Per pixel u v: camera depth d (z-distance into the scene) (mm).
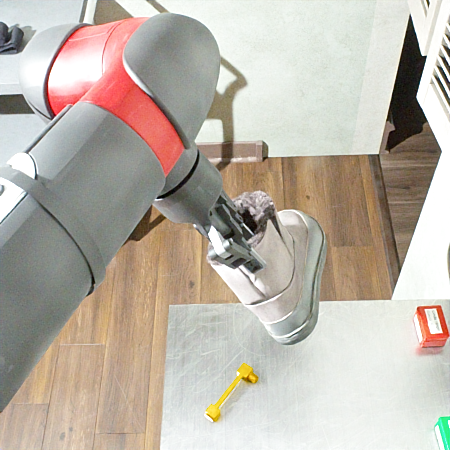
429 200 1389
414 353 1095
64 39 515
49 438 1889
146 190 412
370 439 1011
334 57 2110
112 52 455
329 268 2201
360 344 1109
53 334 373
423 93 1551
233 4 1941
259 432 1025
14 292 344
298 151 2490
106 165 386
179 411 1051
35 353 361
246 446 1013
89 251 375
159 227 2335
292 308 797
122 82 415
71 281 370
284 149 2480
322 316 1144
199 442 1019
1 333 338
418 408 1038
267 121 2354
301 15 1975
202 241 2290
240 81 2194
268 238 762
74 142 384
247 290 772
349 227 2301
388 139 2549
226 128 2384
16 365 349
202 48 460
